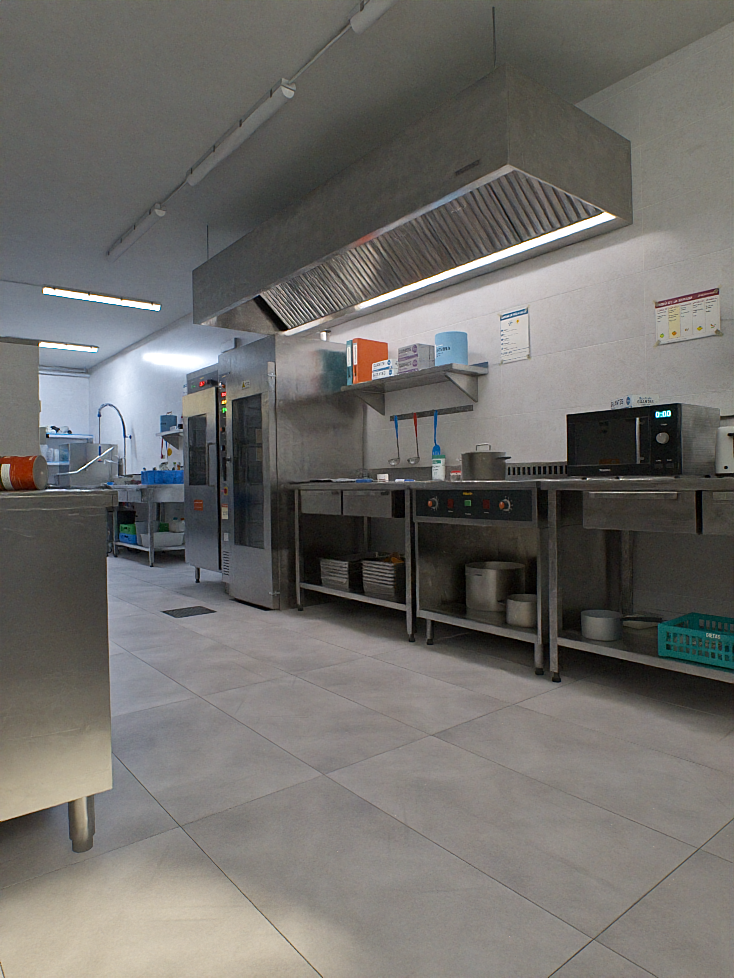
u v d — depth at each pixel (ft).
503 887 4.368
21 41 9.075
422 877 4.503
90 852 4.855
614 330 10.478
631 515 7.784
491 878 4.472
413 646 10.880
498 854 4.764
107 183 13.592
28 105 10.661
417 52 9.564
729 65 8.941
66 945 3.844
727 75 8.968
